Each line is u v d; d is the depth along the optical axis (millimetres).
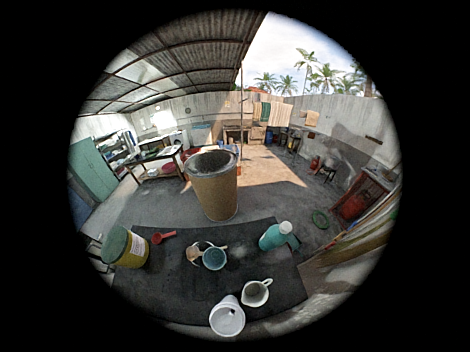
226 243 361
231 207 1157
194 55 859
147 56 485
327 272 234
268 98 3182
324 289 132
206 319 107
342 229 879
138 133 3002
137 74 765
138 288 129
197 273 248
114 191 1608
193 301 156
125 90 989
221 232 404
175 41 455
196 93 2874
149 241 318
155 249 294
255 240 368
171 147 1871
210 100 2996
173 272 233
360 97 665
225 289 206
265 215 1329
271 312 123
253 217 1315
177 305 130
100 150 1211
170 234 352
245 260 299
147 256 253
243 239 375
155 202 1486
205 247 342
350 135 1204
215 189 832
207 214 1223
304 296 142
